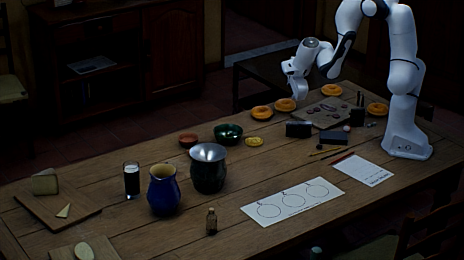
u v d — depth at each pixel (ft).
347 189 9.147
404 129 9.815
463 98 16.579
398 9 9.221
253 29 21.541
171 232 8.286
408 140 9.821
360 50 19.405
